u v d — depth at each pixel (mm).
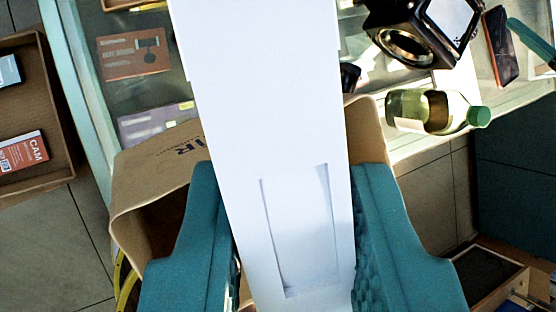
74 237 1281
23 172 918
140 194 242
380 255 69
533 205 1696
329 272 85
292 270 80
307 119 64
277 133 64
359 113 307
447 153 1982
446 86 606
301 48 58
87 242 1305
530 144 1617
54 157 948
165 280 61
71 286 1303
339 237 77
